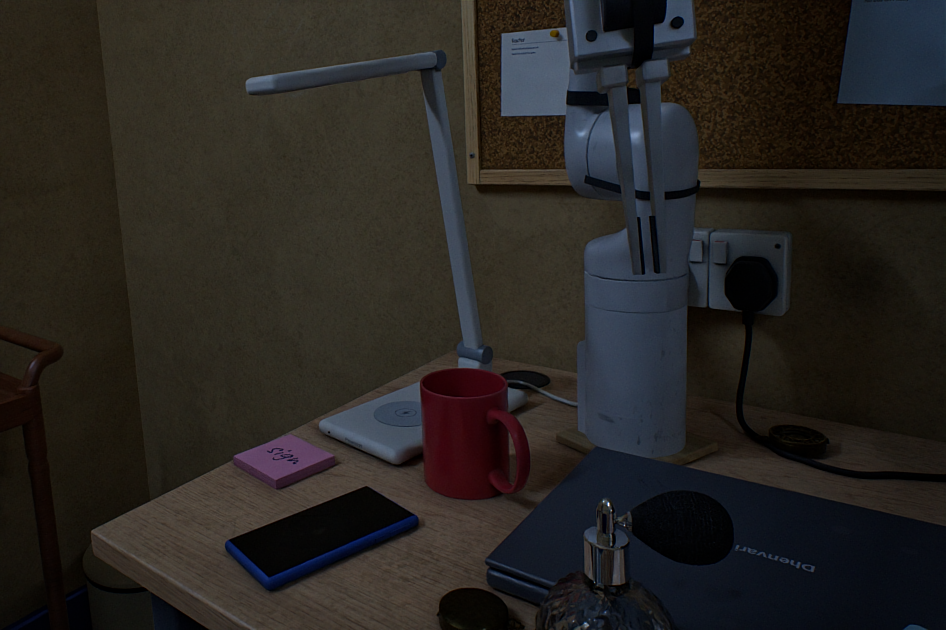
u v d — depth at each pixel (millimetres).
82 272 1670
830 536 565
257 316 1454
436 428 707
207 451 1641
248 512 712
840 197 786
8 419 1054
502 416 675
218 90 1425
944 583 505
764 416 829
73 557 1699
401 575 600
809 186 788
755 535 573
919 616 477
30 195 1573
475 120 1043
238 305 1488
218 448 1611
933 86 711
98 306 1704
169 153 1561
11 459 1580
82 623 1713
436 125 850
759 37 802
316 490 743
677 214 703
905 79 724
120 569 673
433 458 716
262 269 1422
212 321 1554
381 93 1167
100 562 1421
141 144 1623
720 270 849
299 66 1274
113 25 1622
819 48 768
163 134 1564
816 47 769
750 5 803
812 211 805
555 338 1033
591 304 753
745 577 526
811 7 767
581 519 612
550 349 1041
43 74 1576
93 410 1712
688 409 861
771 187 812
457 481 703
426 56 801
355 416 867
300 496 734
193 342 1611
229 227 1468
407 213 1170
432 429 711
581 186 750
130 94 1621
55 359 1112
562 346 1028
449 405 693
